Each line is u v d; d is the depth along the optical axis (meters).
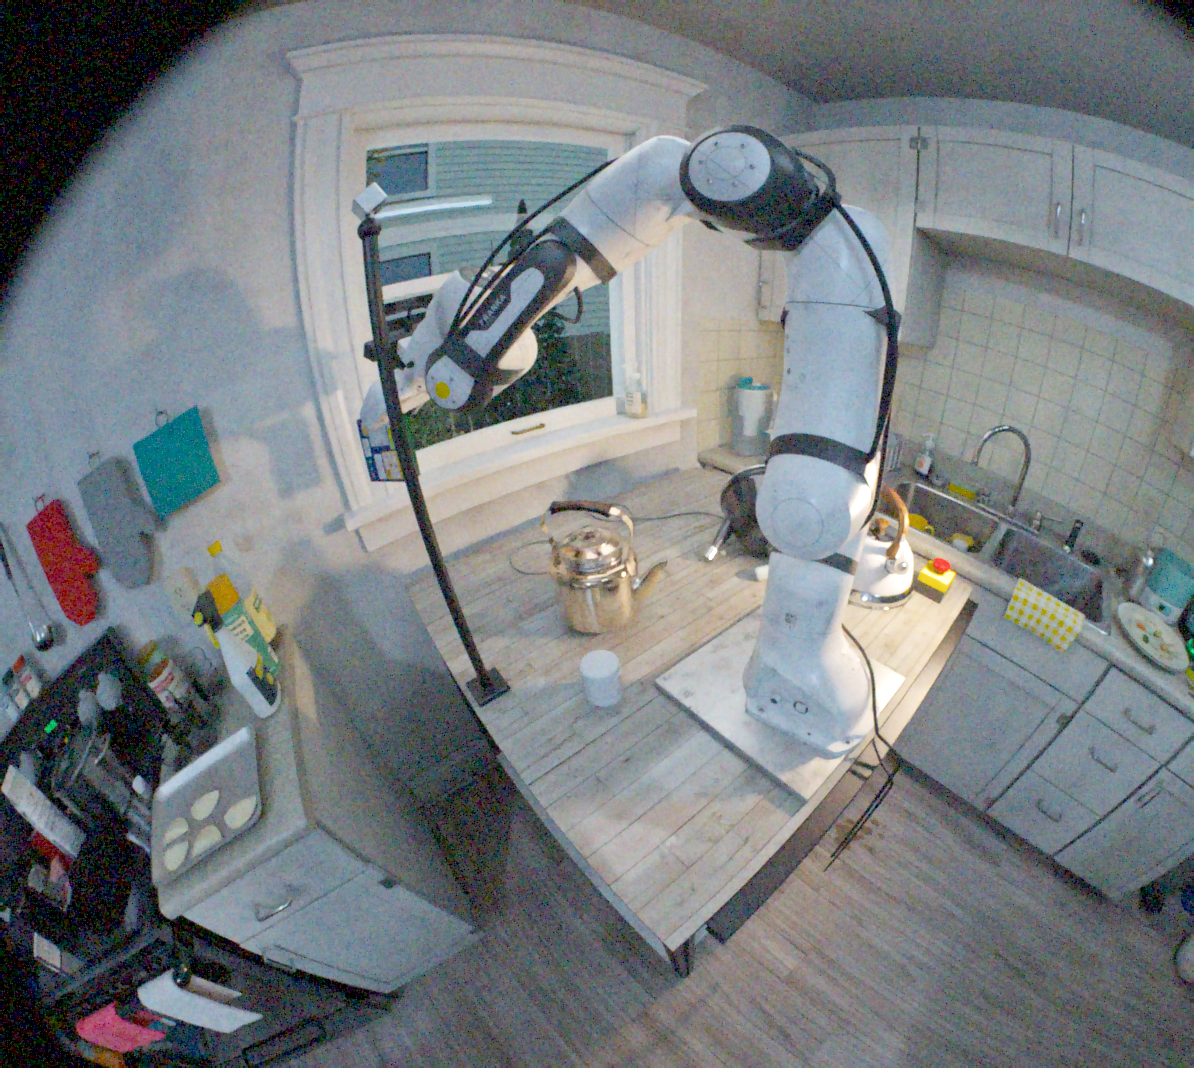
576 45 0.400
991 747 1.161
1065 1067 0.529
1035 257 0.701
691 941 0.518
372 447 0.622
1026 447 1.073
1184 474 0.765
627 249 0.348
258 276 0.369
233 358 0.424
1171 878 0.805
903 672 0.716
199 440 0.426
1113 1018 0.591
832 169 0.853
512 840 1.294
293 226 0.359
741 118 0.805
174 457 0.390
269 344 0.474
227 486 0.536
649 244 0.354
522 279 0.336
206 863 0.311
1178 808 0.667
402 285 0.646
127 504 0.321
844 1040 0.808
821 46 0.484
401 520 0.900
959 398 1.289
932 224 0.784
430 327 0.425
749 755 0.576
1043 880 1.102
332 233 0.426
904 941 1.033
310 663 0.840
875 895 1.168
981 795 1.248
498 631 0.777
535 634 0.773
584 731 0.616
